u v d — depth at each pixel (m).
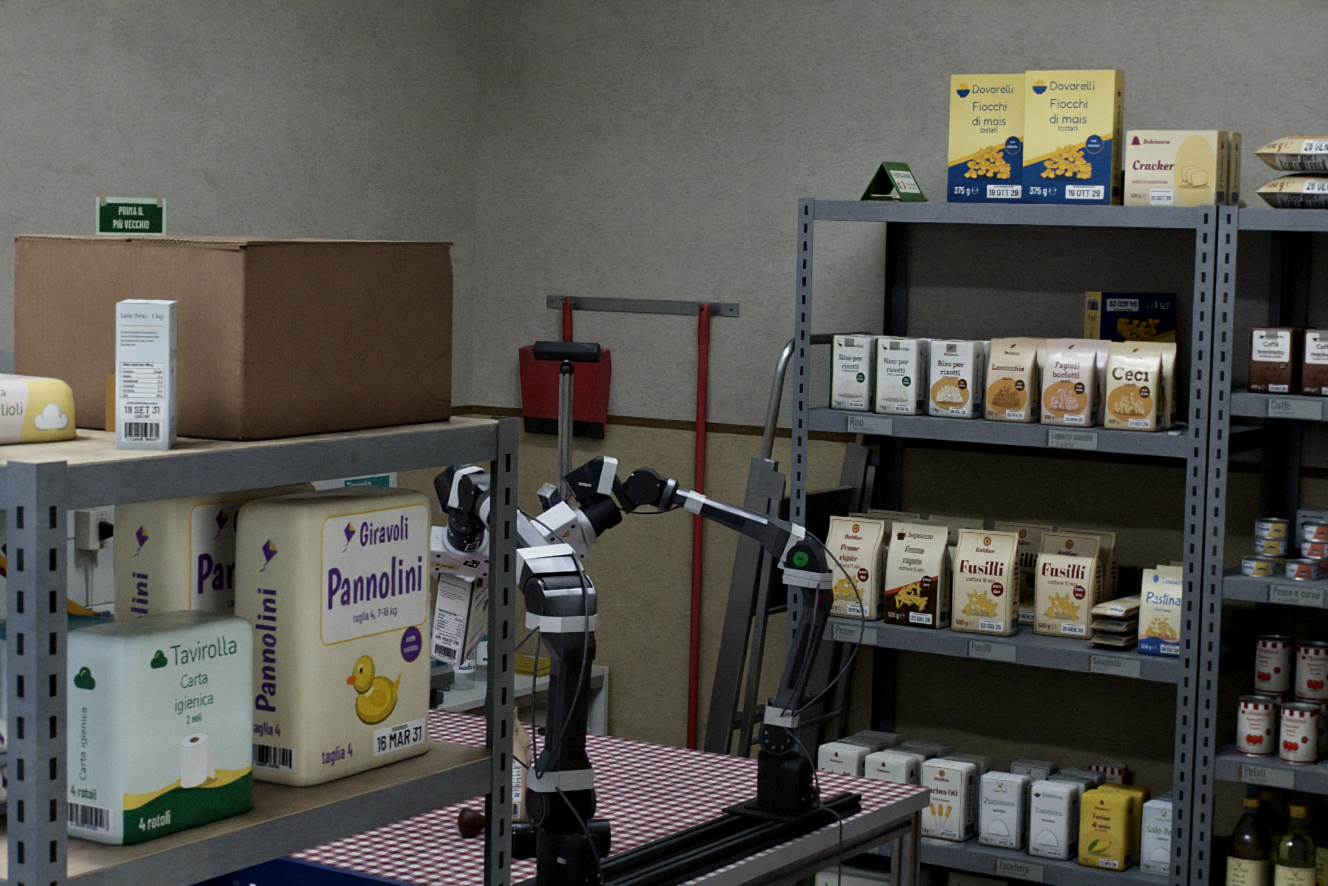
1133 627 5.016
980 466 5.573
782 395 5.839
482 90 6.255
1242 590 4.781
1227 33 5.200
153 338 2.340
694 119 5.922
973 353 5.120
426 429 2.648
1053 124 4.966
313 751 2.613
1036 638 5.113
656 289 6.011
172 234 5.369
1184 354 5.296
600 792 4.159
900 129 5.628
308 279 2.521
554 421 6.154
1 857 2.301
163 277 2.484
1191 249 5.273
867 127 5.673
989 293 5.534
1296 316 5.142
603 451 6.124
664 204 5.983
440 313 2.735
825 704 5.783
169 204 5.355
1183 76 5.258
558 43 6.121
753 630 5.923
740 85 5.847
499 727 2.789
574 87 6.103
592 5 6.059
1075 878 5.009
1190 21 5.242
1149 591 4.944
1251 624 5.253
